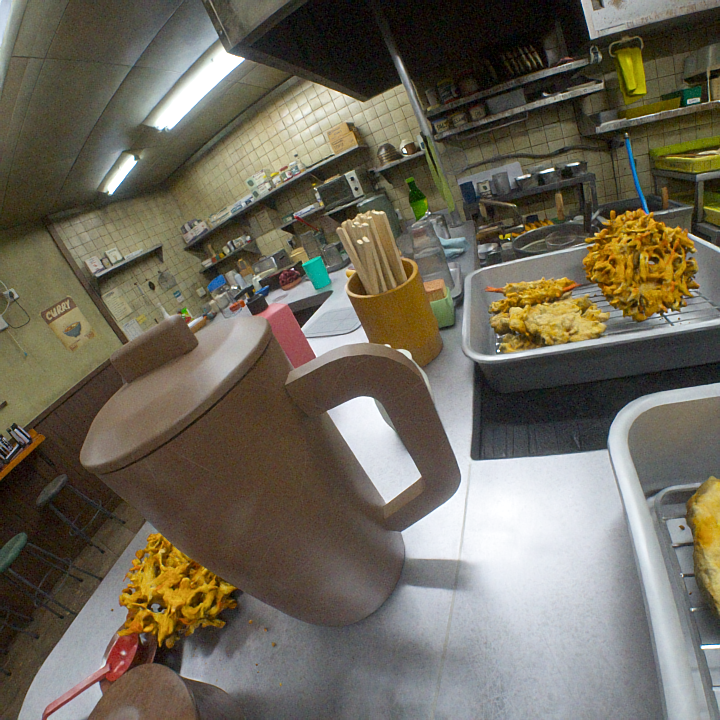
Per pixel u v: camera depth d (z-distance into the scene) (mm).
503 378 344
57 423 1852
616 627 119
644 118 1017
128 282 2543
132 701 110
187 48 1144
